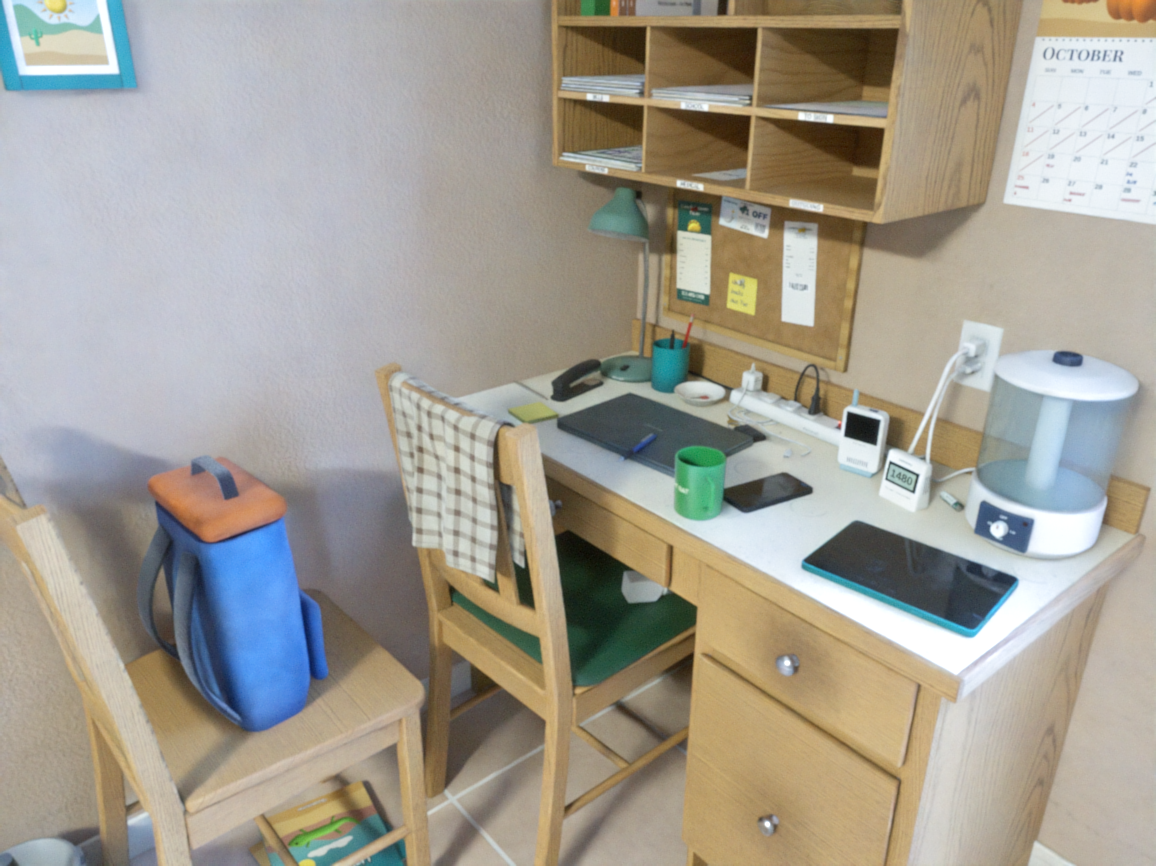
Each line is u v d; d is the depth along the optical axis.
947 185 1.413
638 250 2.162
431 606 1.773
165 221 1.467
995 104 1.428
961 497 1.557
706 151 1.761
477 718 2.151
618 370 2.066
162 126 1.421
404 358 1.837
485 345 1.958
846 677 1.266
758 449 1.726
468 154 1.784
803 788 1.391
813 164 1.591
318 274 1.662
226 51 1.446
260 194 1.550
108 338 1.467
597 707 1.616
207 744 1.424
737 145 1.812
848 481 1.608
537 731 2.114
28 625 1.529
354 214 1.671
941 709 1.193
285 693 1.445
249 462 1.691
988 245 1.523
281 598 1.396
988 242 1.522
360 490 1.869
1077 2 1.330
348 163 1.633
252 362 1.634
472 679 2.225
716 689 1.489
